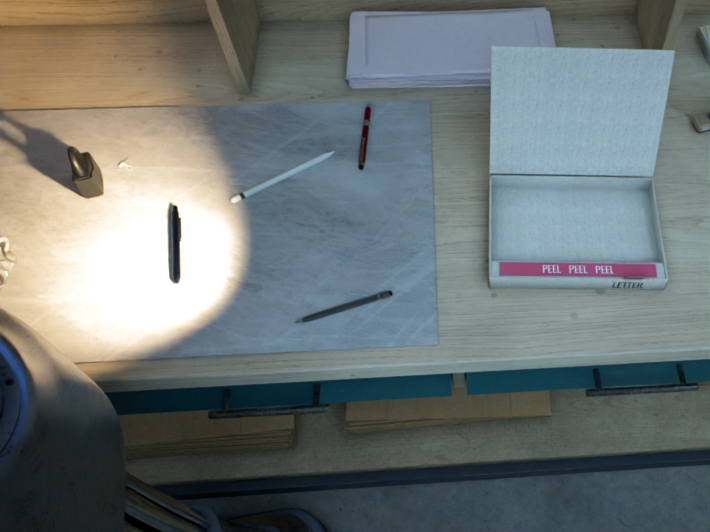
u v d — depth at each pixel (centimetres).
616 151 102.1
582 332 93.8
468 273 97.9
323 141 109.1
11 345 54.9
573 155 102.4
